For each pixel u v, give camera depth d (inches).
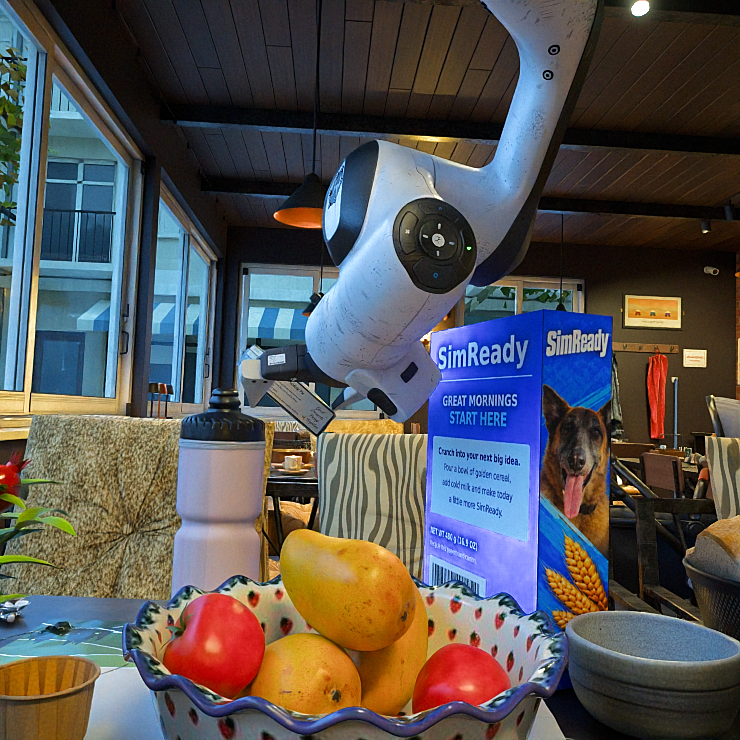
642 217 220.56
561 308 225.39
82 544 52.69
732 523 24.32
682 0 110.21
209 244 239.11
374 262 20.25
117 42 127.32
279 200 230.62
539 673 14.95
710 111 153.84
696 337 273.22
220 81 148.24
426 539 29.97
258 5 120.08
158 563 52.21
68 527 12.17
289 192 211.79
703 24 120.64
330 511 55.17
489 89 147.37
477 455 26.43
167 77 147.32
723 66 134.44
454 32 126.25
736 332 274.03
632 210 218.19
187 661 15.97
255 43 132.34
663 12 110.51
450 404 28.67
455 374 28.42
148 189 156.81
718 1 110.58
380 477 55.43
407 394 24.66
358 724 12.58
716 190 205.11
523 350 23.99
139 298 155.17
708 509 59.38
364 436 58.43
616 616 22.65
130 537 53.86
